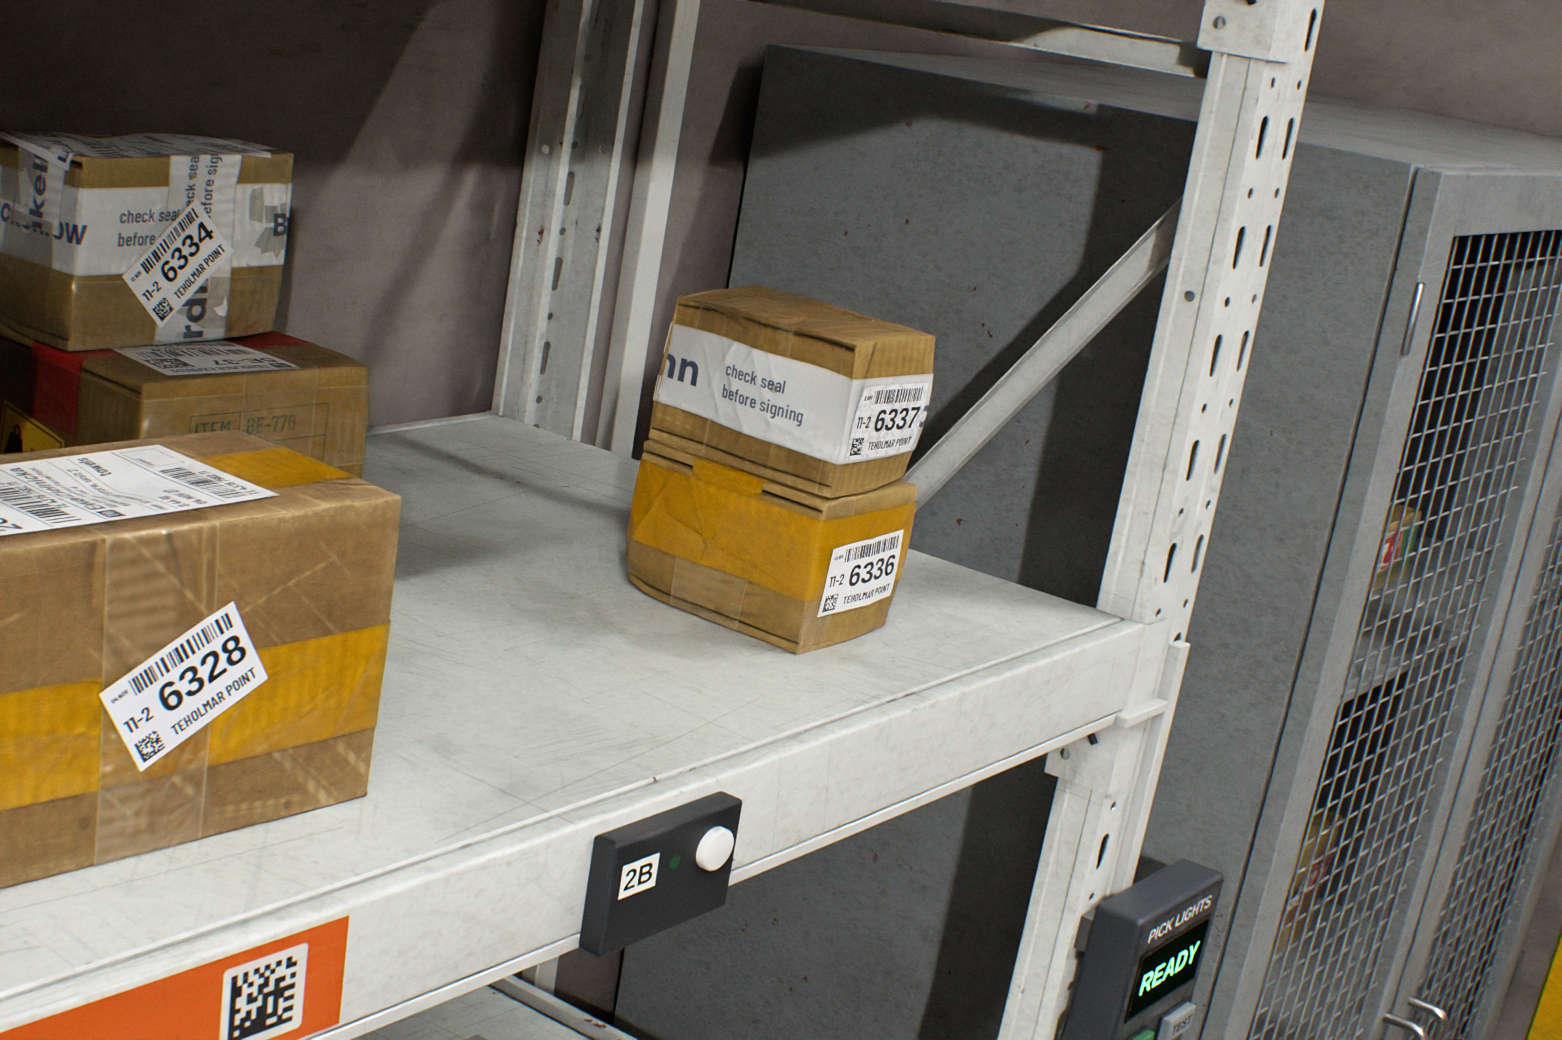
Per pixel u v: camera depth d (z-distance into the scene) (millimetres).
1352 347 1360
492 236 1463
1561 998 2168
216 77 1240
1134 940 1239
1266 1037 1952
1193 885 1294
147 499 760
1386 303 1349
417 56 1359
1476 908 2174
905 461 1097
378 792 847
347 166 1342
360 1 1308
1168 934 1273
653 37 1528
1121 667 1198
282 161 1102
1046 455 1506
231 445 841
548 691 981
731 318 1078
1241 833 1456
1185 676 1465
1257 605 1426
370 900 760
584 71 1452
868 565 1090
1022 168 1485
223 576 751
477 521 1225
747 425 1077
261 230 1103
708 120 1604
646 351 1605
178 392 1015
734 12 1589
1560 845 2152
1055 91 1498
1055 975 1274
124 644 727
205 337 1096
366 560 800
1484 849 2161
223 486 785
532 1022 1523
